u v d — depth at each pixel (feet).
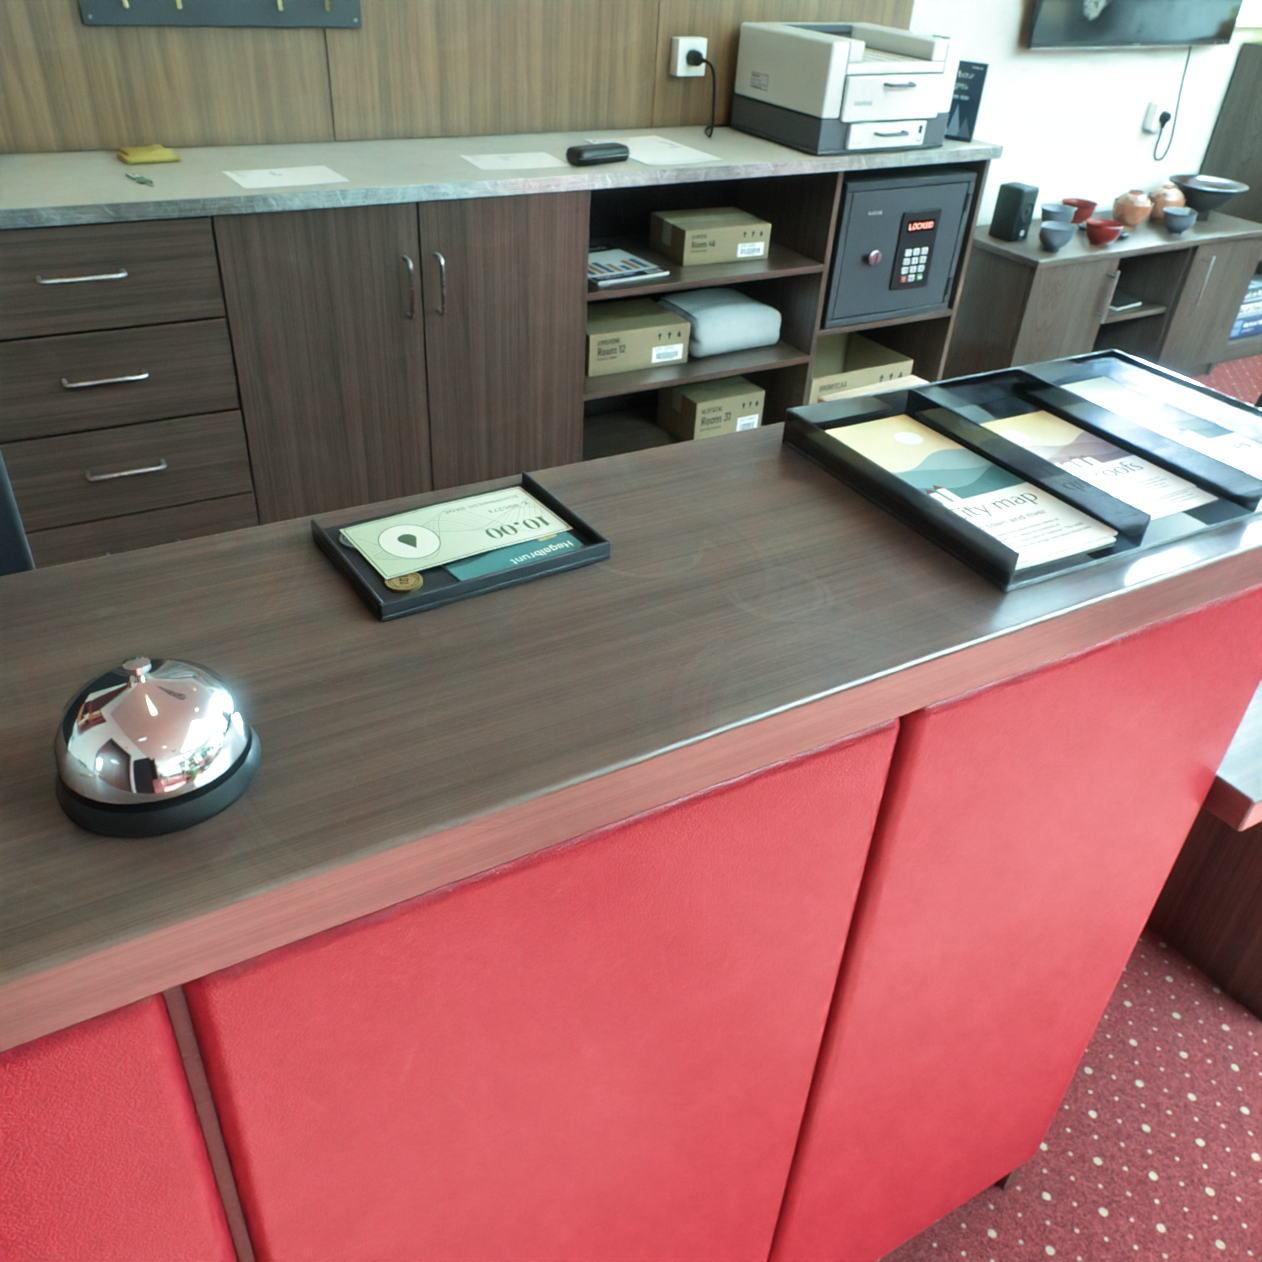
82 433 7.010
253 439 7.602
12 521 2.364
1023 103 11.549
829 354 11.652
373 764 1.659
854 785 2.279
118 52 7.255
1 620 1.912
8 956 1.337
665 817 2.000
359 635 1.936
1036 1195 4.825
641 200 9.793
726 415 10.225
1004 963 3.222
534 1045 2.165
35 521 7.142
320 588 2.055
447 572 2.104
